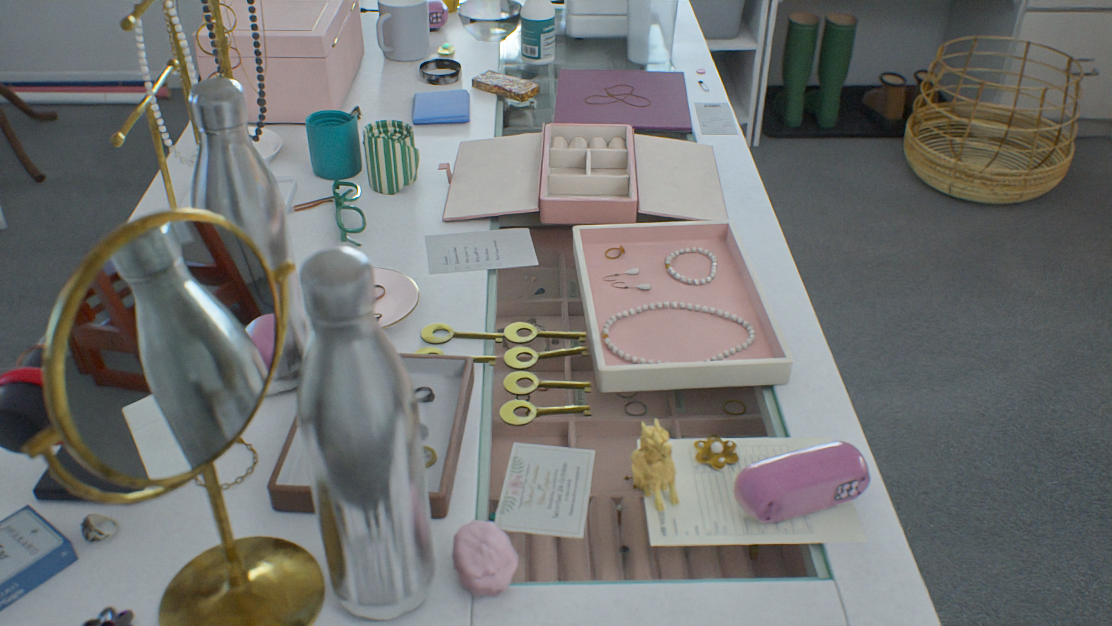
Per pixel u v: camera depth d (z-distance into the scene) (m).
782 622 0.766
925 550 2.020
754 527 0.843
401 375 0.658
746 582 0.797
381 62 1.663
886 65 3.865
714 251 1.183
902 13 3.749
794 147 3.474
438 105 1.492
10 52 3.779
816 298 2.736
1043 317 2.669
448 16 1.773
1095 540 2.044
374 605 0.742
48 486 0.858
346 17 1.535
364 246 1.199
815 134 3.511
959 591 1.938
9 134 3.233
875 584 0.796
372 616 0.751
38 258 2.878
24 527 0.810
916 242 2.973
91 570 0.803
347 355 0.626
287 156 1.387
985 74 3.470
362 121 1.479
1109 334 2.610
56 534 0.804
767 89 3.827
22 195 3.175
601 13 1.709
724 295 1.109
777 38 3.792
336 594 0.758
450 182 1.329
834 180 3.282
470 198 1.272
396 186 1.293
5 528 0.809
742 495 0.828
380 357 0.639
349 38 1.553
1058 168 3.038
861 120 3.644
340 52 1.490
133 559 0.812
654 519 0.850
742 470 0.838
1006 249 2.944
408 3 1.681
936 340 2.585
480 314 1.088
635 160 1.311
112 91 3.749
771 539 0.832
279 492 0.839
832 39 3.415
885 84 3.506
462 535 0.789
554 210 1.228
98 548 0.821
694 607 0.777
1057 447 2.265
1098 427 2.320
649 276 1.139
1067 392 2.420
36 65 3.810
